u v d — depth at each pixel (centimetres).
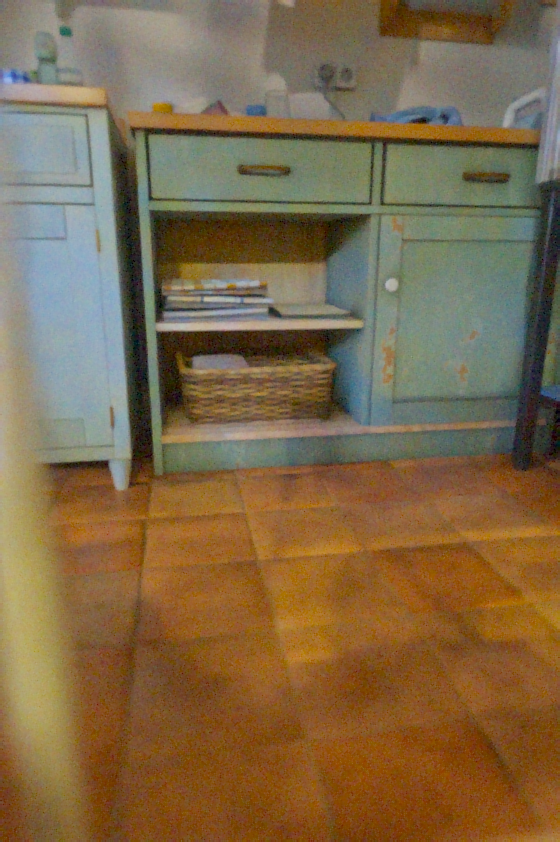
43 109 119.2
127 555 115.5
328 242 189.5
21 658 17.7
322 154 140.5
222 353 188.7
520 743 71.7
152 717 75.4
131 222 181.5
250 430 159.2
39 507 16.9
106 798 64.2
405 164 144.6
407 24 178.1
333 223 182.6
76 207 125.3
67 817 19.9
